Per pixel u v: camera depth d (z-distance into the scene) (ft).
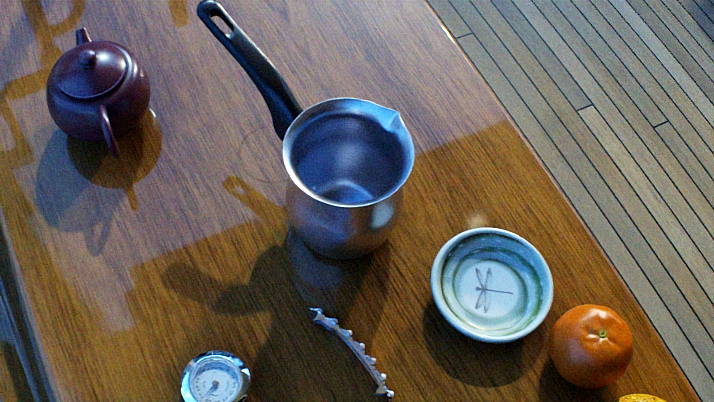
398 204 1.866
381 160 1.999
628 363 1.785
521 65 6.096
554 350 1.813
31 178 2.040
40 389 1.941
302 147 1.859
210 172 2.097
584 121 5.866
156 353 1.828
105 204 2.020
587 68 6.147
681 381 1.894
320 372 1.841
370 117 1.843
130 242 1.971
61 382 1.765
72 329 1.836
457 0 6.404
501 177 2.166
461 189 2.135
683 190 5.622
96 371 1.789
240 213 2.041
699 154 5.810
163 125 2.162
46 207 2.000
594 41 6.310
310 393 1.813
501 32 6.260
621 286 2.022
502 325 1.905
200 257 1.967
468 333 1.842
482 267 1.987
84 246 1.953
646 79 6.151
